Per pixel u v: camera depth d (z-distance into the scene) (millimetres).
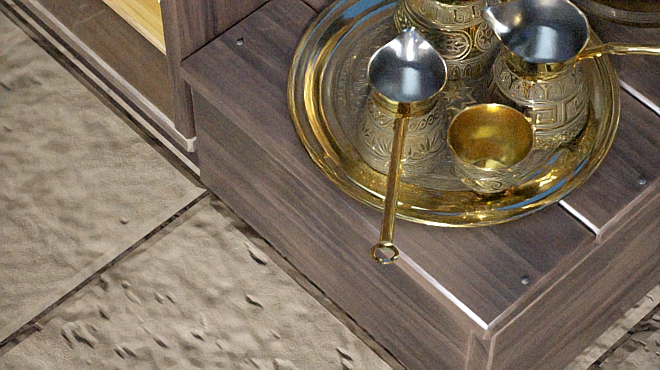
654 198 1242
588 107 1261
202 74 1284
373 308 1306
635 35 1309
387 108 1181
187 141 1387
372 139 1209
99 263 1421
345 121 1254
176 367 1358
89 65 1534
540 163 1232
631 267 1314
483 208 1201
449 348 1240
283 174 1286
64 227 1440
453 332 1217
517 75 1196
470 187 1198
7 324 1382
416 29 1200
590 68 1280
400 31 1273
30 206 1453
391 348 1325
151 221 1445
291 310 1391
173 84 1334
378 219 1204
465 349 1219
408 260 1185
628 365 1361
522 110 1211
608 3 1297
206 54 1296
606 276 1278
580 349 1357
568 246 1191
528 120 1193
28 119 1511
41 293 1400
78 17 1464
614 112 1252
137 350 1368
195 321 1384
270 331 1379
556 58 1264
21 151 1489
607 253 1242
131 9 1424
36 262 1419
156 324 1383
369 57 1292
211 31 1302
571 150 1238
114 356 1364
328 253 1310
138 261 1420
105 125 1507
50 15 1467
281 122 1256
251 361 1362
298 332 1378
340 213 1224
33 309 1392
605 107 1256
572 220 1204
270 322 1384
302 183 1269
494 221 1191
